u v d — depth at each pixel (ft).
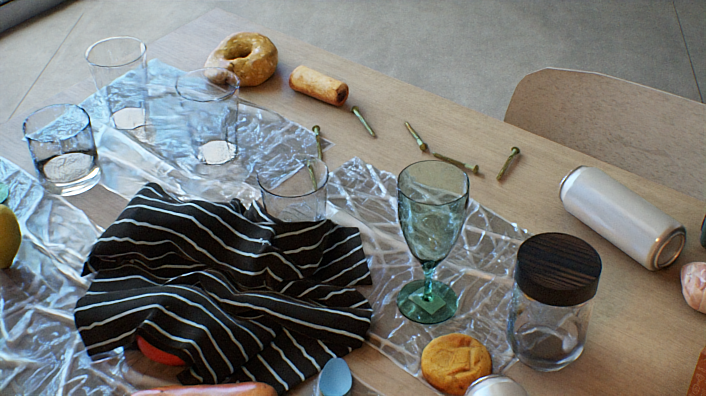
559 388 3.264
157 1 10.796
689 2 10.583
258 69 4.731
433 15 10.442
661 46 9.854
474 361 3.282
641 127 4.452
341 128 4.485
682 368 3.324
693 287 3.472
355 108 4.560
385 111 4.590
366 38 10.076
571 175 3.884
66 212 4.035
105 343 3.344
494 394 2.980
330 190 4.121
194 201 3.596
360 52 9.854
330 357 3.360
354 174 4.207
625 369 3.324
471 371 3.251
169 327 3.237
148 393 3.110
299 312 3.395
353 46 9.951
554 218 3.957
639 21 10.268
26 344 3.458
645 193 4.075
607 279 3.673
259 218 3.612
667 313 3.529
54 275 3.735
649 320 3.503
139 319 3.263
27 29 10.340
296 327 3.390
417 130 4.463
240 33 4.870
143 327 3.189
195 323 3.244
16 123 4.559
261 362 3.349
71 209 4.050
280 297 3.470
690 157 4.369
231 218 3.605
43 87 9.425
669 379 3.287
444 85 9.340
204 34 5.197
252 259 3.467
